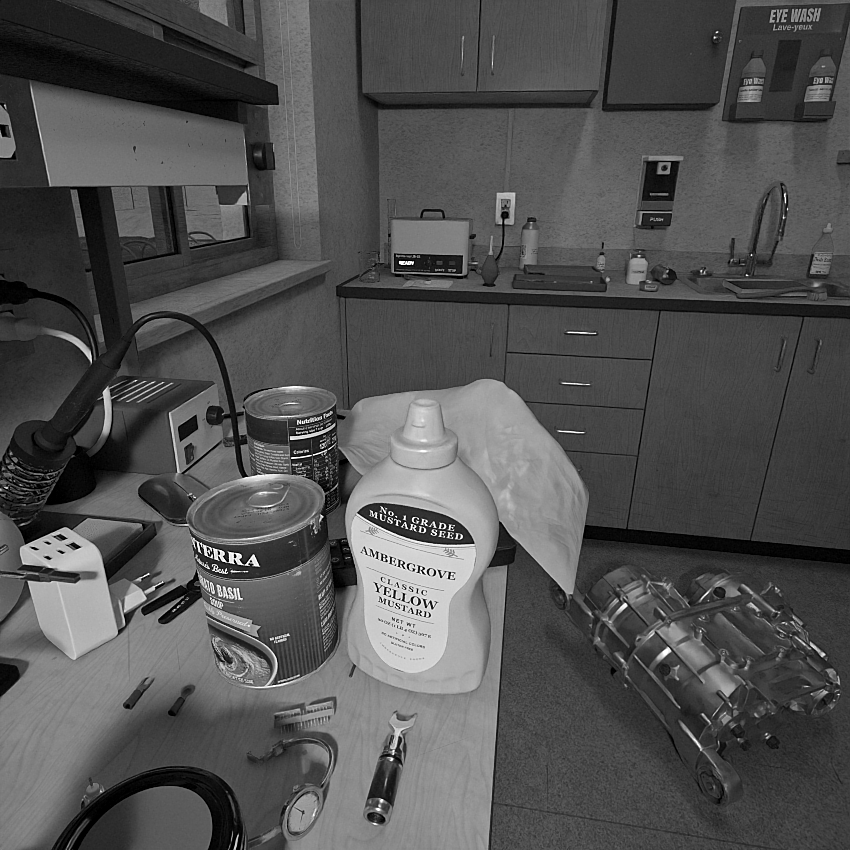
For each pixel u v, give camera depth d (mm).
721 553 2160
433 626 377
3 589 444
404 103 2250
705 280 2213
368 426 752
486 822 318
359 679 409
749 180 2191
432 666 385
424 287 1937
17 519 523
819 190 2166
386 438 737
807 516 1988
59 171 456
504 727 1459
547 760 1377
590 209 2313
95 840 228
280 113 1668
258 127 777
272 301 1469
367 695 396
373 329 2008
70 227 806
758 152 2156
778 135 2128
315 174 1710
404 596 374
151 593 491
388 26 1932
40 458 489
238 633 382
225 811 239
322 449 577
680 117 2158
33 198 743
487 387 721
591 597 1592
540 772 1349
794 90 2064
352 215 2077
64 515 577
